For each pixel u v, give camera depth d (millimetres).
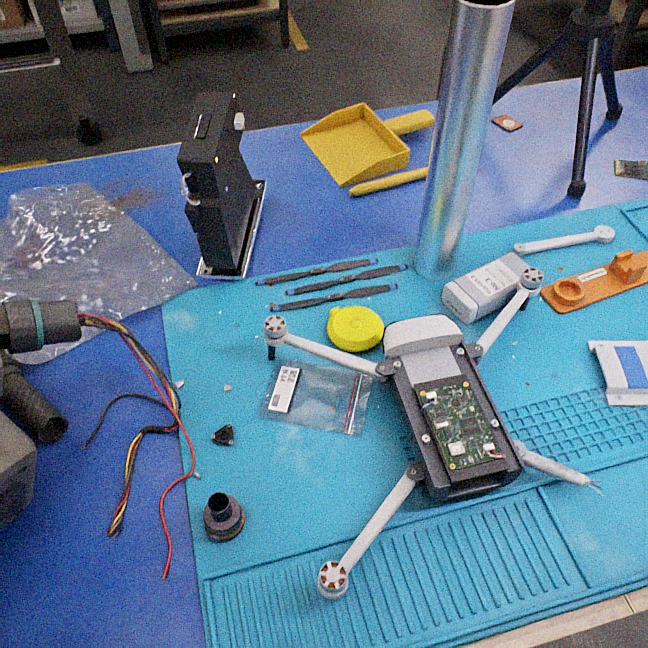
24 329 386
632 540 413
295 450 459
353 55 2412
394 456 455
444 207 504
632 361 494
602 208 634
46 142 2051
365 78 2297
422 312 546
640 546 410
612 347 505
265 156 705
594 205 642
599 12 589
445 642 374
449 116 442
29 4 2281
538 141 718
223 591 393
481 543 413
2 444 364
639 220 622
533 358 512
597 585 394
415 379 454
